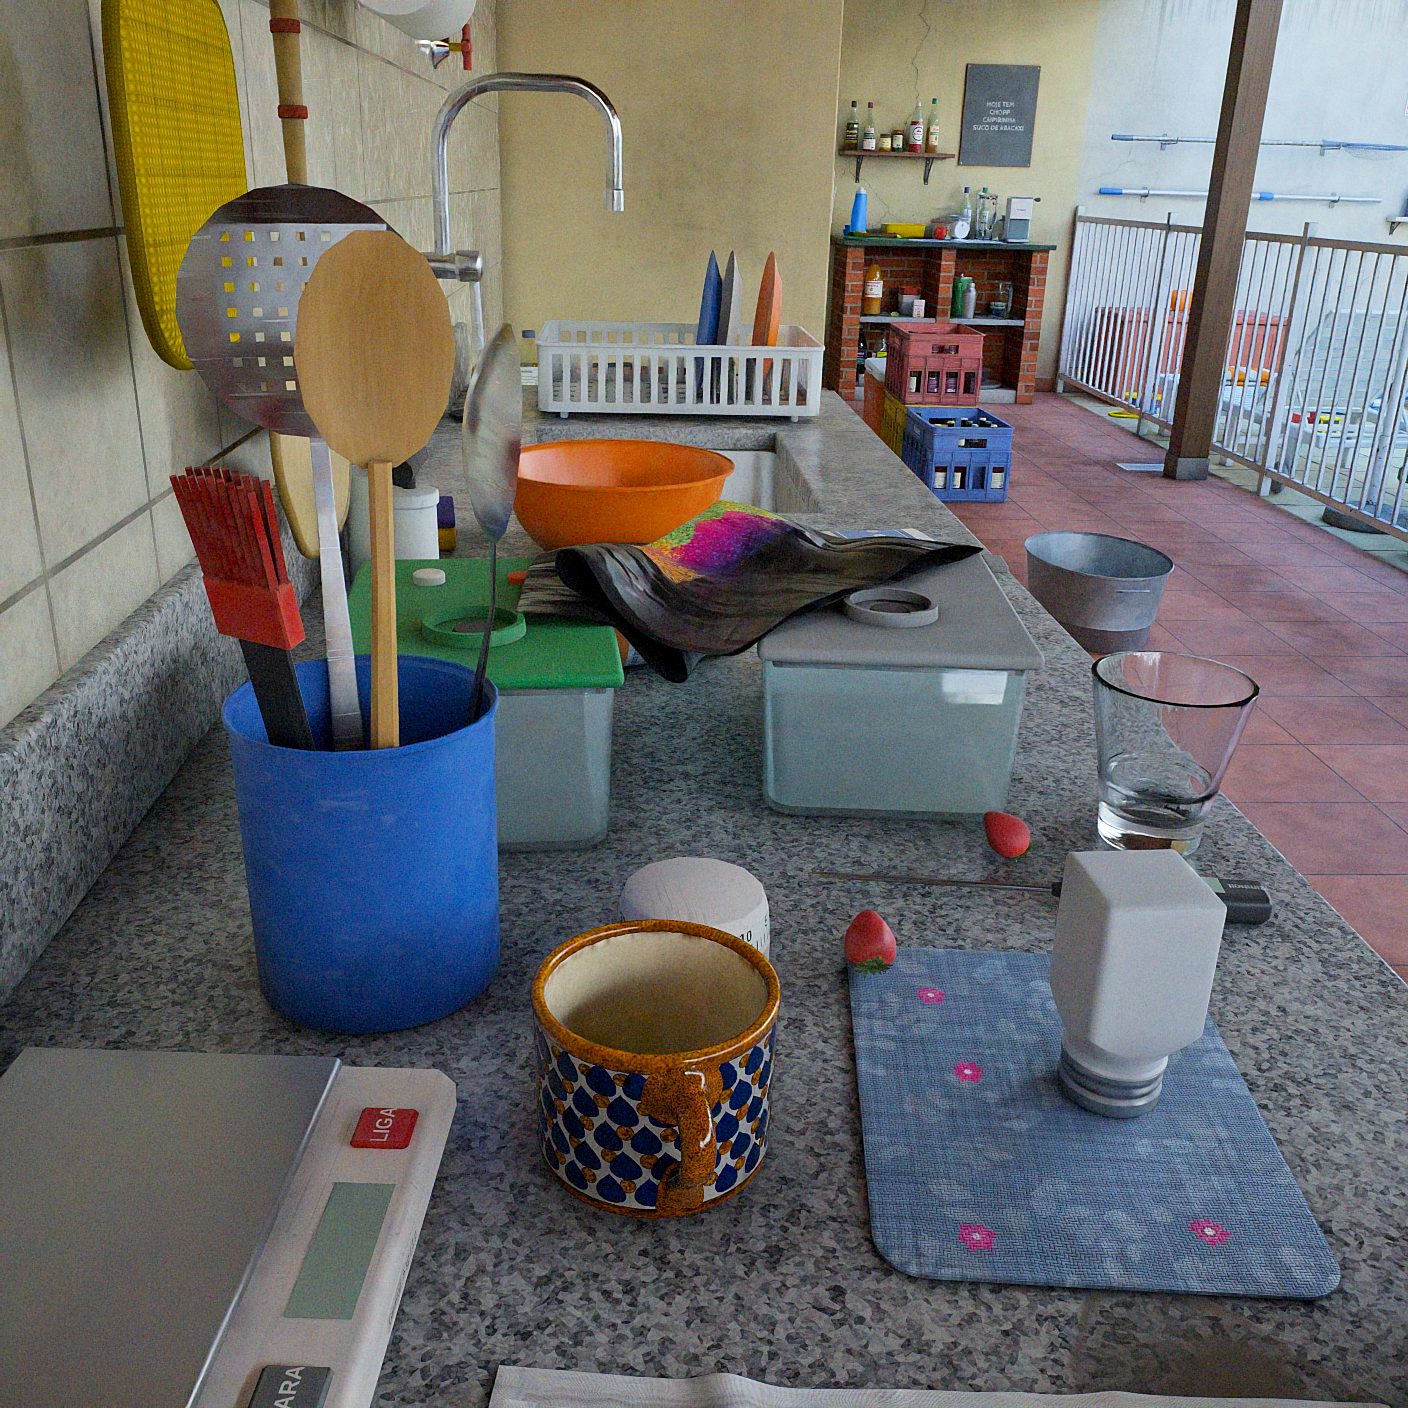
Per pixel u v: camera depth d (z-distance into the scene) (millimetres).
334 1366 371
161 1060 481
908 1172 481
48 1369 357
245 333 545
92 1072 474
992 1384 399
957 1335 416
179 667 782
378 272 423
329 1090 471
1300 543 5041
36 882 592
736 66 2879
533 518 1169
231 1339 378
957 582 829
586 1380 395
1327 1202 475
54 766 610
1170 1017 490
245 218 540
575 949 489
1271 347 7988
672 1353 407
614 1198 450
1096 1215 463
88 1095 462
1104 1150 495
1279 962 623
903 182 8063
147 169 587
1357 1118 519
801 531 881
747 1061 442
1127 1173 484
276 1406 356
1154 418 6977
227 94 705
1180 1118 513
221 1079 472
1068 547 4132
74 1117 451
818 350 1918
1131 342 7336
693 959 506
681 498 1149
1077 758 839
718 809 758
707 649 710
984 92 7889
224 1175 428
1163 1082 533
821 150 2951
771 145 2941
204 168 667
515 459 512
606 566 759
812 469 1653
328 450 575
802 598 765
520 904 654
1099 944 480
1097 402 8211
